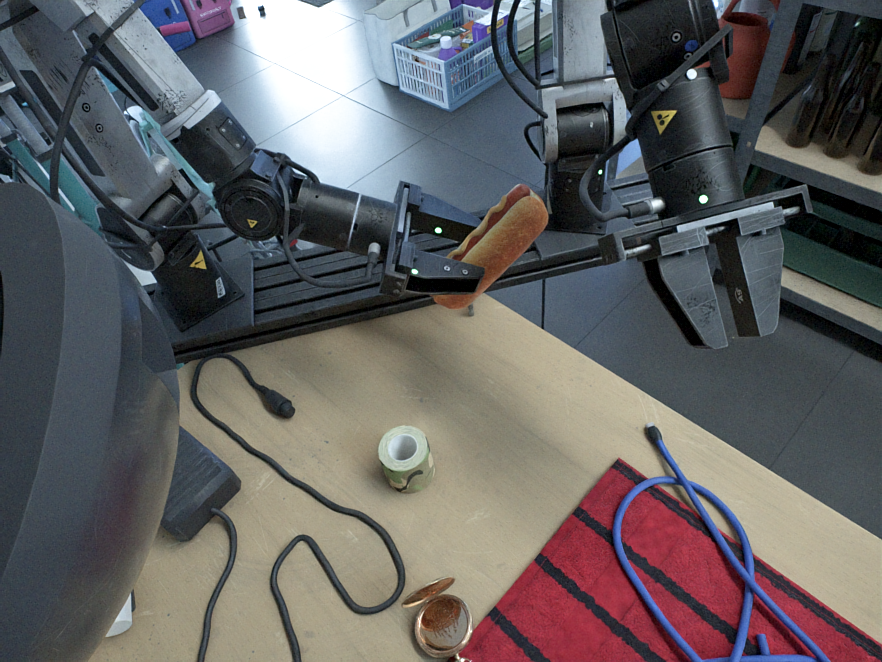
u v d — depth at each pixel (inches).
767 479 22.91
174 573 23.13
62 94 20.80
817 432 61.68
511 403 26.34
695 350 69.81
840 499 57.10
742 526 21.90
